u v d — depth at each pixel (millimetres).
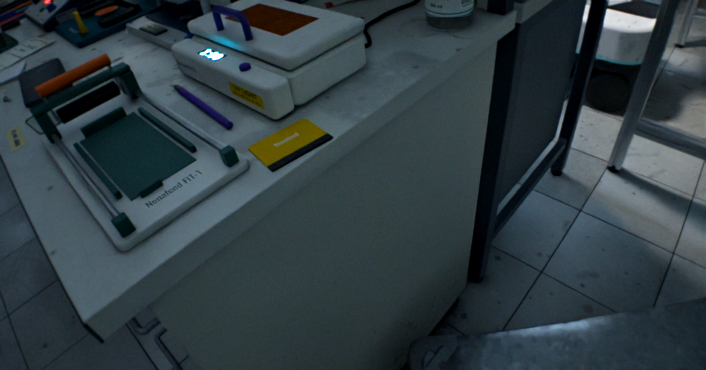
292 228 429
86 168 391
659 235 1204
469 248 949
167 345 1096
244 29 437
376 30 586
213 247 338
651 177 1388
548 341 662
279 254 430
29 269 1340
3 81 607
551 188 1399
